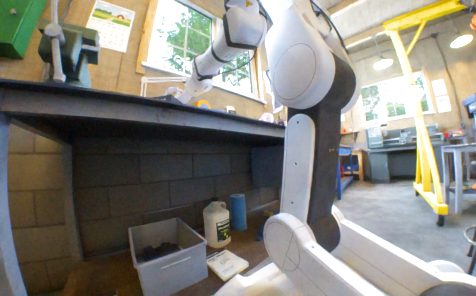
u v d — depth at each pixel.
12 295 0.113
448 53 1.872
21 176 0.458
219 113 0.504
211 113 0.498
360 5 2.081
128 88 0.888
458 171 0.869
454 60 1.805
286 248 0.319
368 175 3.327
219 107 1.409
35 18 0.452
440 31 1.902
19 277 0.146
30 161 0.496
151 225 0.758
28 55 0.475
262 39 0.348
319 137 0.304
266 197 1.747
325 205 0.345
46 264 0.464
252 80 1.914
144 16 0.961
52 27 0.153
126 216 0.811
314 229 0.314
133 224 0.830
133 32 0.908
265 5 0.416
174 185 1.051
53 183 0.567
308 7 0.370
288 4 0.350
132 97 0.321
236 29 0.302
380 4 1.954
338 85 0.278
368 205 1.645
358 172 3.242
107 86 0.797
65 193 0.555
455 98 1.881
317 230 0.315
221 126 0.539
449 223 0.774
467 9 0.708
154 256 0.612
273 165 1.309
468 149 0.808
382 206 1.516
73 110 0.255
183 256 0.512
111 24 0.796
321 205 0.335
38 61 0.517
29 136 0.499
